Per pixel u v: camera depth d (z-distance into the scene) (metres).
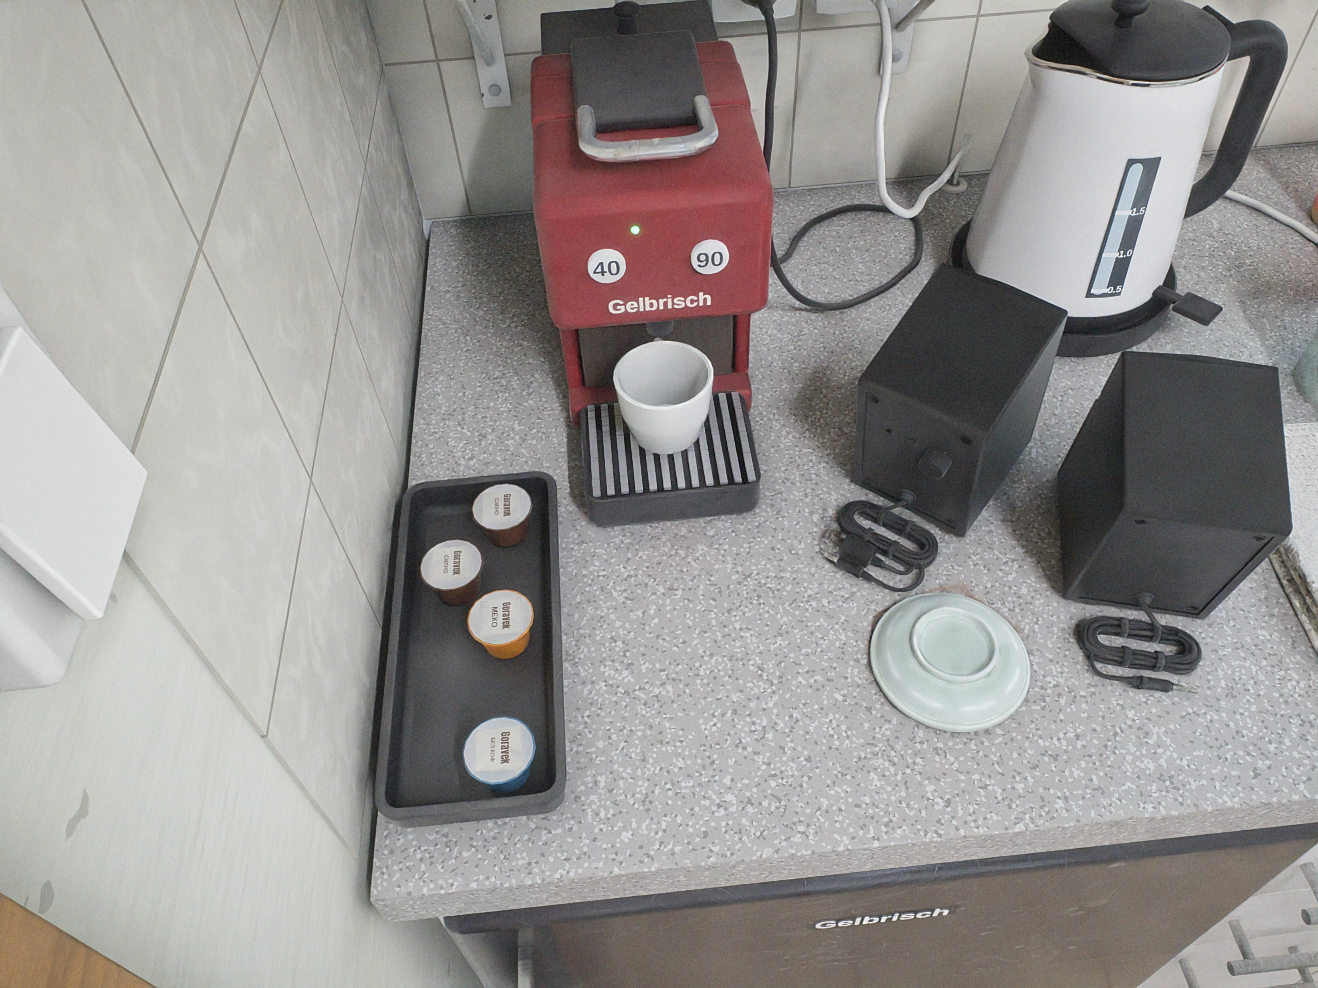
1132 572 0.599
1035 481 0.710
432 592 0.666
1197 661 0.604
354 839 0.550
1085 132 0.679
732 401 0.733
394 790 0.572
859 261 0.876
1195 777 0.568
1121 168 0.686
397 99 0.844
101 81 0.348
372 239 0.726
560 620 0.619
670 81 0.605
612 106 0.589
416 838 0.563
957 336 0.615
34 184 0.301
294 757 0.471
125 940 0.315
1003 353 0.604
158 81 0.394
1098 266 0.737
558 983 0.702
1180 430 0.560
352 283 0.658
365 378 0.668
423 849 0.559
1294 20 0.865
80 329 0.319
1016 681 0.597
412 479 0.734
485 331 0.835
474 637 0.609
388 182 0.799
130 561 0.339
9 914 0.202
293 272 0.538
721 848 0.553
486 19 0.795
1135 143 0.673
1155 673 0.611
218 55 0.460
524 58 0.828
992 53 0.862
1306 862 0.782
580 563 0.680
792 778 0.577
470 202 0.926
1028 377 0.598
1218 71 0.659
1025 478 0.712
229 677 0.406
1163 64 0.643
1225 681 0.605
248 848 0.415
